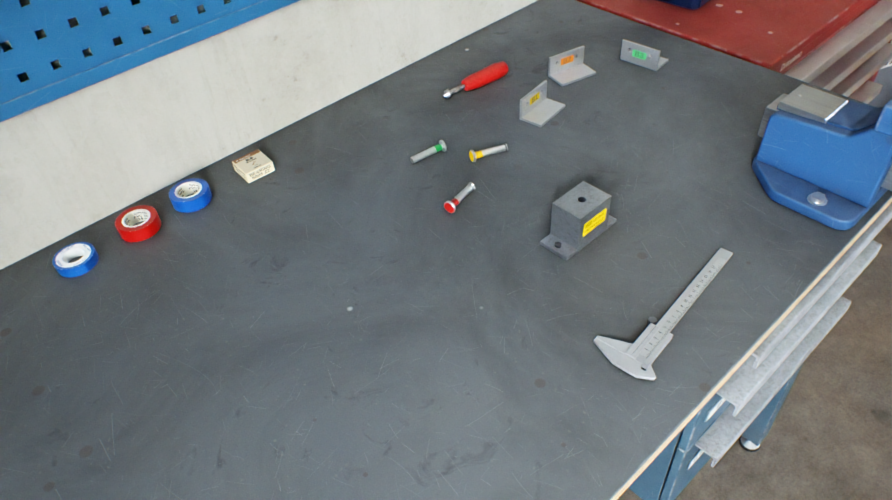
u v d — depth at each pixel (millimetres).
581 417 690
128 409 726
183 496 652
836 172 866
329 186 981
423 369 742
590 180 958
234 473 666
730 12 1313
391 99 1138
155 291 850
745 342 745
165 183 1000
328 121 1102
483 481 646
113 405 731
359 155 1031
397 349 764
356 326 791
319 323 797
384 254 874
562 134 1040
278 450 682
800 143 881
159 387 745
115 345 791
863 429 1599
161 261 888
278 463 671
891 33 1474
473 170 989
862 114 860
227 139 1036
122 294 849
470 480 648
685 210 902
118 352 783
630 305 791
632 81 1137
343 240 897
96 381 755
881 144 806
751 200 909
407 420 698
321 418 705
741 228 872
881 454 1552
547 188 950
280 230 918
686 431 924
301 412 712
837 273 877
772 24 1270
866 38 1460
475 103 1115
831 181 877
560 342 758
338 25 1074
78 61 817
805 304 840
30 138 841
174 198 950
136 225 913
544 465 654
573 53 1155
